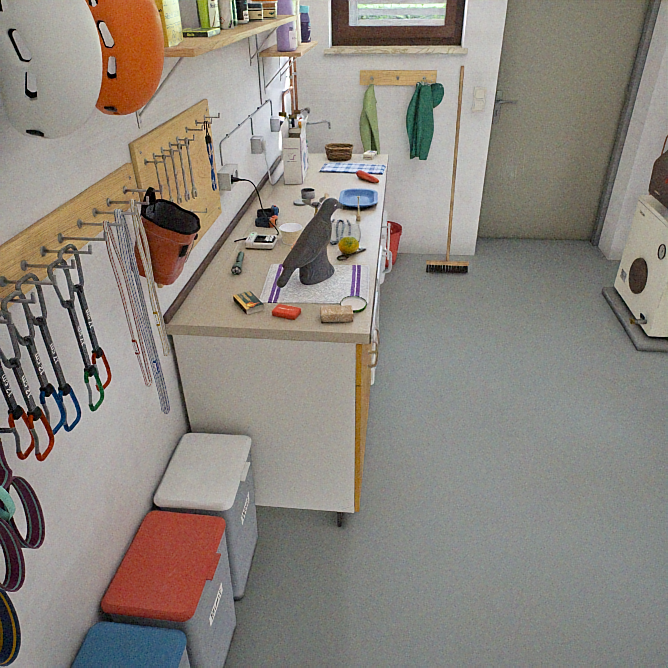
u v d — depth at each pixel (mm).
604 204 4207
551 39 3749
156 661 1256
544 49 3784
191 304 1825
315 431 1897
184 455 1802
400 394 2850
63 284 1190
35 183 1082
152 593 1396
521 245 4417
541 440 2555
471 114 3736
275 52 2687
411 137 3760
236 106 2384
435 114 3760
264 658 1747
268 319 1739
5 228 1005
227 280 1969
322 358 1732
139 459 1600
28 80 1048
